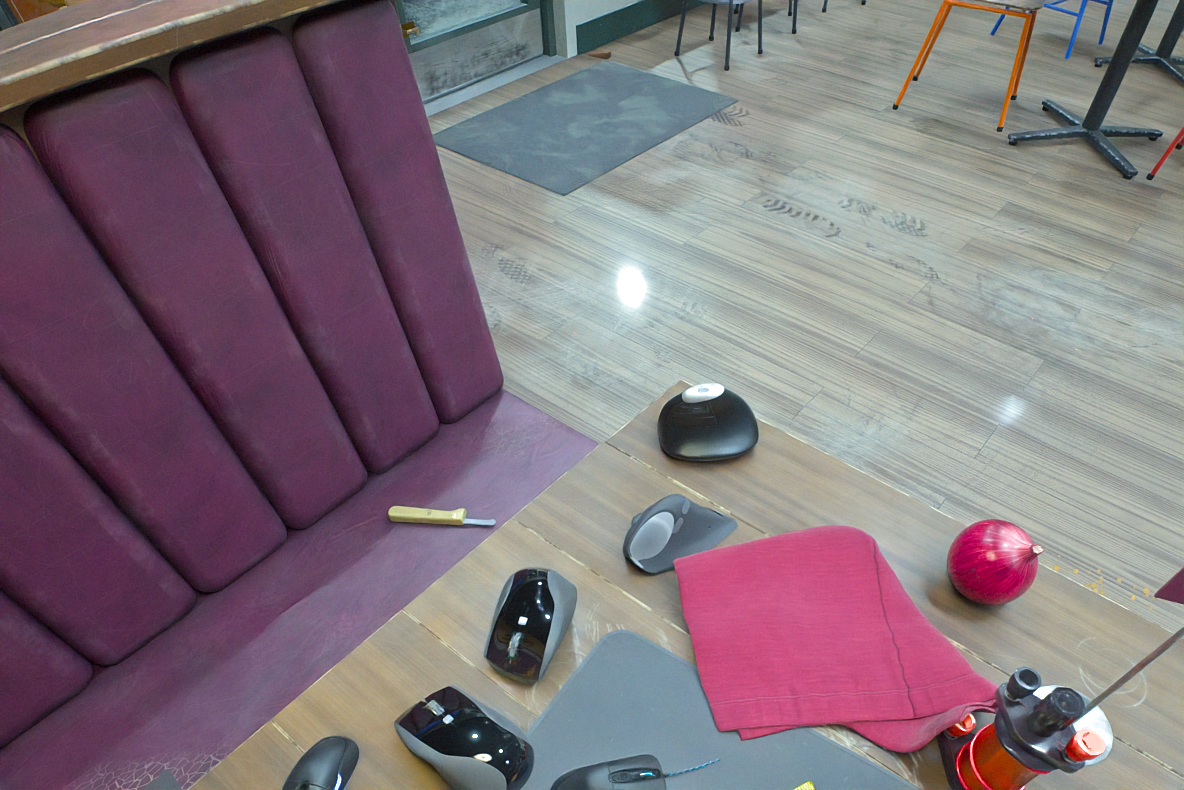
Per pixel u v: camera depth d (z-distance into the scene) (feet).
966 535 2.079
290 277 2.950
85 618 2.876
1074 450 6.072
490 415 4.072
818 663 1.995
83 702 2.989
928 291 7.499
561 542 2.316
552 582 2.085
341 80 2.768
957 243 8.095
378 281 3.268
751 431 2.522
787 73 11.163
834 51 11.791
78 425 2.576
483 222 8.287
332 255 3.042
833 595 2.125
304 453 3.340
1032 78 11.213
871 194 8.773
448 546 3.503
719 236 8.125
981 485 5.816
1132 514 5.639
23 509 2.548
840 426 6.225
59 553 2.701
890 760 1.881
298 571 3.408
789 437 2.616
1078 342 6.995
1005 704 1.604
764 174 9.061
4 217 2.172
